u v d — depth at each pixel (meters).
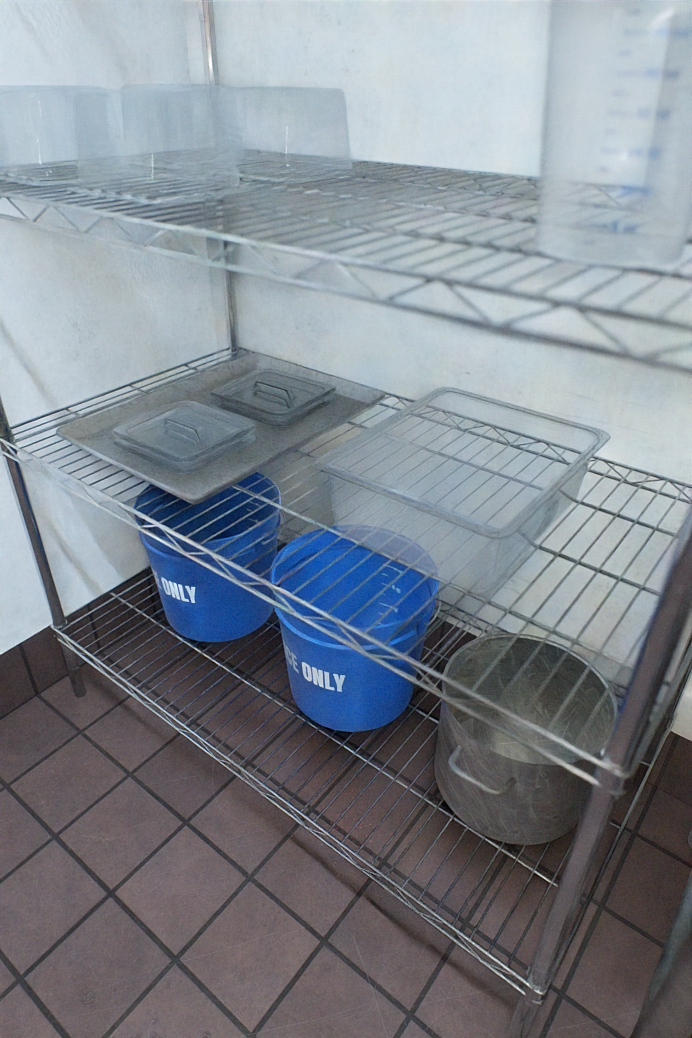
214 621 1.268
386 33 0.983
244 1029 0.950
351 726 1.120
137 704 1.433
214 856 1.158
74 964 1.017
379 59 1.006
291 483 1.560
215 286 1.433
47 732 1.370
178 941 1.045
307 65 1.082
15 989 0.989
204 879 1.125
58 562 1.380
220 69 1.188
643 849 1.175
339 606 1.269
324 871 1.138
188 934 1.054
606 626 1.192
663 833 1.200
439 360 1.168
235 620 1.281
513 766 0.877
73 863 1.146
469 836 1.192
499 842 1.183
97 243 1.206
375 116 1.048
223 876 1.130
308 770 1.301
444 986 0.997
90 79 1.098
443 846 1.176
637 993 0.991
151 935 1.052
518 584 1.274
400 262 1.132
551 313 1.011
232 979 1.002
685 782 1.228
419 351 1.185
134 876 1.128
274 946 1.040
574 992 0.992
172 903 1.092
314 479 1.504
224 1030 0.949
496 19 0.887
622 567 1.122
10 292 1.115
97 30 1.080
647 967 1.020
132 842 1.178
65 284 1.185
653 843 1.184
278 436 1.104
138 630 1.620
